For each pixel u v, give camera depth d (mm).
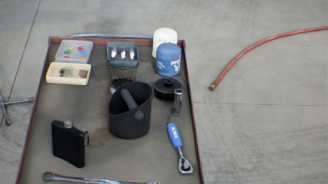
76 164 1409
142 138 1530
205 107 3148
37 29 3786
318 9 4323
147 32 3828
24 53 3518
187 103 1676
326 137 2980
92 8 4089
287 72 3508
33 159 1431
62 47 1899
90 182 1368
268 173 2721
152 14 4058
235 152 2841
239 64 3552
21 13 3973
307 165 2783
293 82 3416
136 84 1547
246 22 4044
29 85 3227
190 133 1559
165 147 1504
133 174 1410
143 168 1431
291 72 3511
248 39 3833
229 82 3373
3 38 3664
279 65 3573
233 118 3078
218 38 3817
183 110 1646
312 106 3215
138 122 1491
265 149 2872
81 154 1391
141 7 4143
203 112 3108
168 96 1666
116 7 4122
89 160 1443
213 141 2904
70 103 1643
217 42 3770
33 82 3255
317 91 3349
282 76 3465
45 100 1648
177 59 1769
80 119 1583
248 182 2662
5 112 2965
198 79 3380
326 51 3768
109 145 1497
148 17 4015
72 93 1685
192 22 3989
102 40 1929
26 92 3168
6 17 3913
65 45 1912
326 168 2770
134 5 4165
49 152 1458
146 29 3863
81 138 1367
